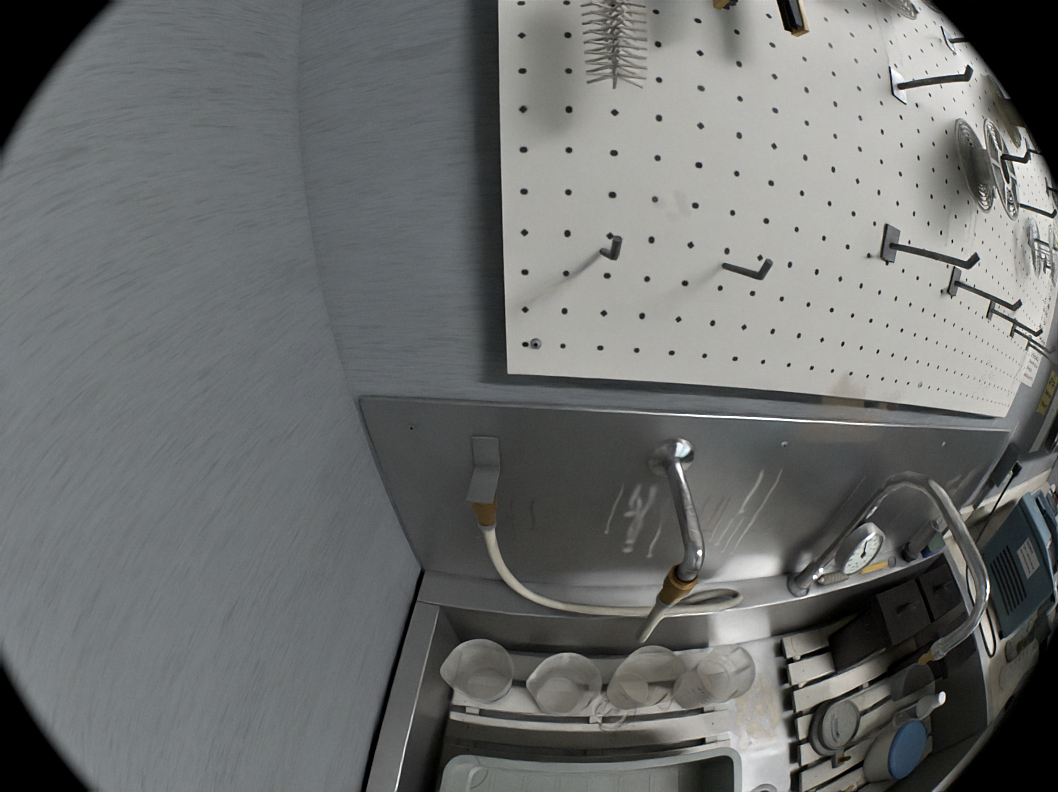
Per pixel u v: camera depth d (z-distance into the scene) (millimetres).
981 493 309
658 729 389
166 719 64
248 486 182
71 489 58
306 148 182
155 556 102
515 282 214
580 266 203
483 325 260
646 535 381
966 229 98
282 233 191
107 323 77
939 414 236
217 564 146
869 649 312
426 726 345
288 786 124
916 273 148
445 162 191
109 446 83
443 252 229
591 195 177
